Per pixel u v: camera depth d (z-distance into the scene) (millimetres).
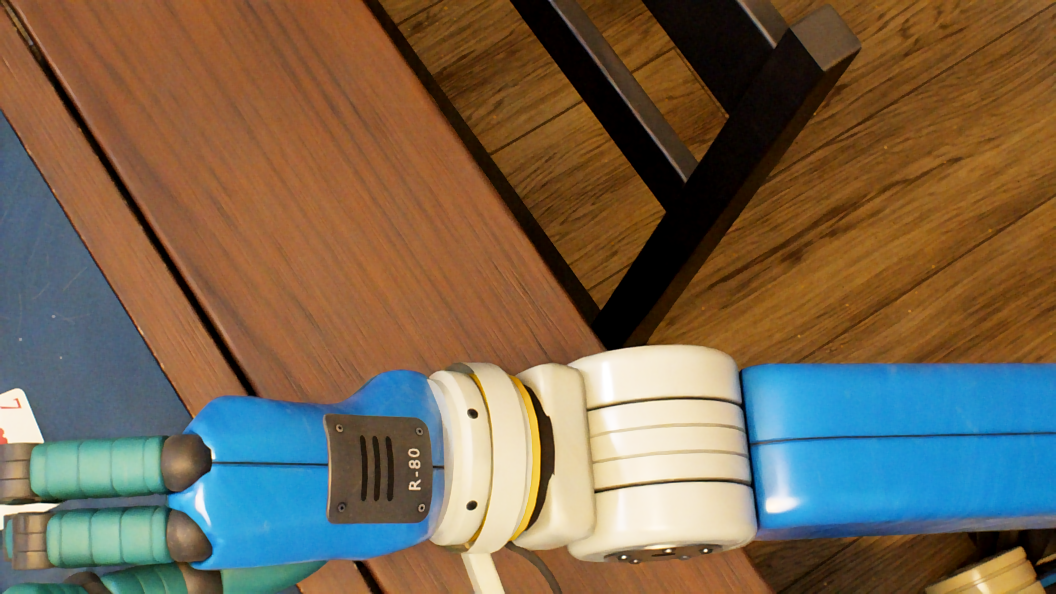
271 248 780
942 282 1610
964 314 1602
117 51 805
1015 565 1247
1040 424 574
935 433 558
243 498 443
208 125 797
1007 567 1242
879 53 1682
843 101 1662
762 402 546
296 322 770
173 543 437
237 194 787
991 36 1697
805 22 713
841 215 1624
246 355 764
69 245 774
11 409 748
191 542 436
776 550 1518
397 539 487
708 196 854
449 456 495
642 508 514
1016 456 566
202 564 442
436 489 493
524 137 1626
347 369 765
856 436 547
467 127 1167
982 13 1704
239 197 787
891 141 1653
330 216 787
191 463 437
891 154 1648
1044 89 1682
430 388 513
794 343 1581
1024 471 565
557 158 1622
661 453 519
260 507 446
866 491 542
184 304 769
